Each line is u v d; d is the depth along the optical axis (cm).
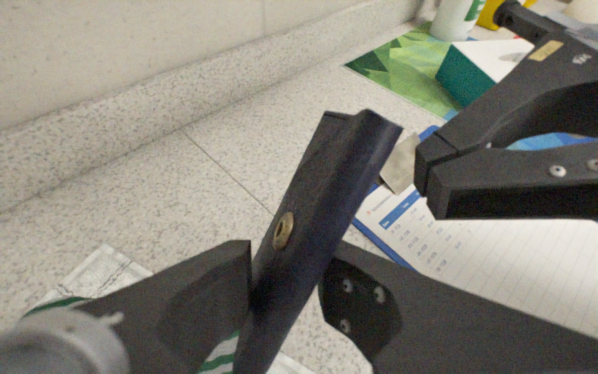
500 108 10.3
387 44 55.6
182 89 33.3
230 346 20.9
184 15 29.9
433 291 6.5
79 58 25.6
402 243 28.0
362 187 7.6
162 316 5.5
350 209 7.8
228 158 33.9
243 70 38.2
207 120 37.8
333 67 48.8
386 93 45.1
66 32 23.9
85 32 24.8
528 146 39.4
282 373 20.6
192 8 30.1
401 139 38.4
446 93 46.2
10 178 26.0
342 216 7.8
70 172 29.7
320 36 45.4
